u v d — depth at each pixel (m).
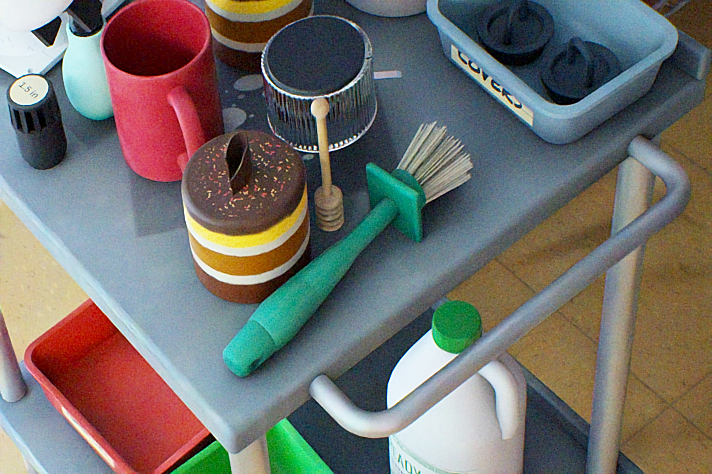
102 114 1.195
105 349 1.721
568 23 1.204
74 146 1.202
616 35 1.173
